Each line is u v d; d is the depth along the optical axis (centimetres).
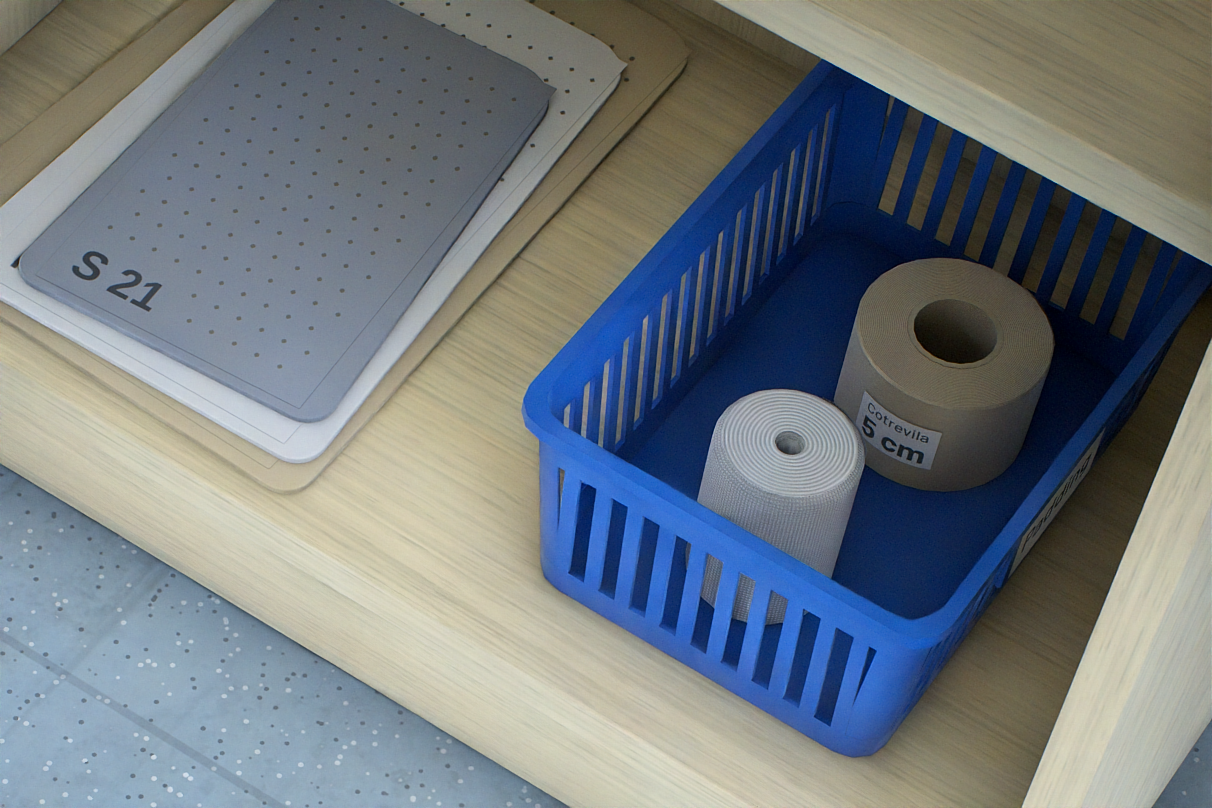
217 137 138.0
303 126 138.8
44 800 132.8
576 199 139.5
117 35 142.0
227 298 133.5
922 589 129.8
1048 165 96.0
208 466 130.1
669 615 128.0
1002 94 95.6
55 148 137.7
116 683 136.2
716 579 126.7
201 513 135.1
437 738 136.3
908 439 130.2
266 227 135.7
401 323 134.1
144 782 133.8
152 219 135.3
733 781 124.6
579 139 140.9
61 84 140.1
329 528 129.1
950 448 130.3
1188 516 100.8
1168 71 96.8
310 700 136.6
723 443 123.0
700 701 126.4
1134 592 104.4
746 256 132.5
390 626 133.1
